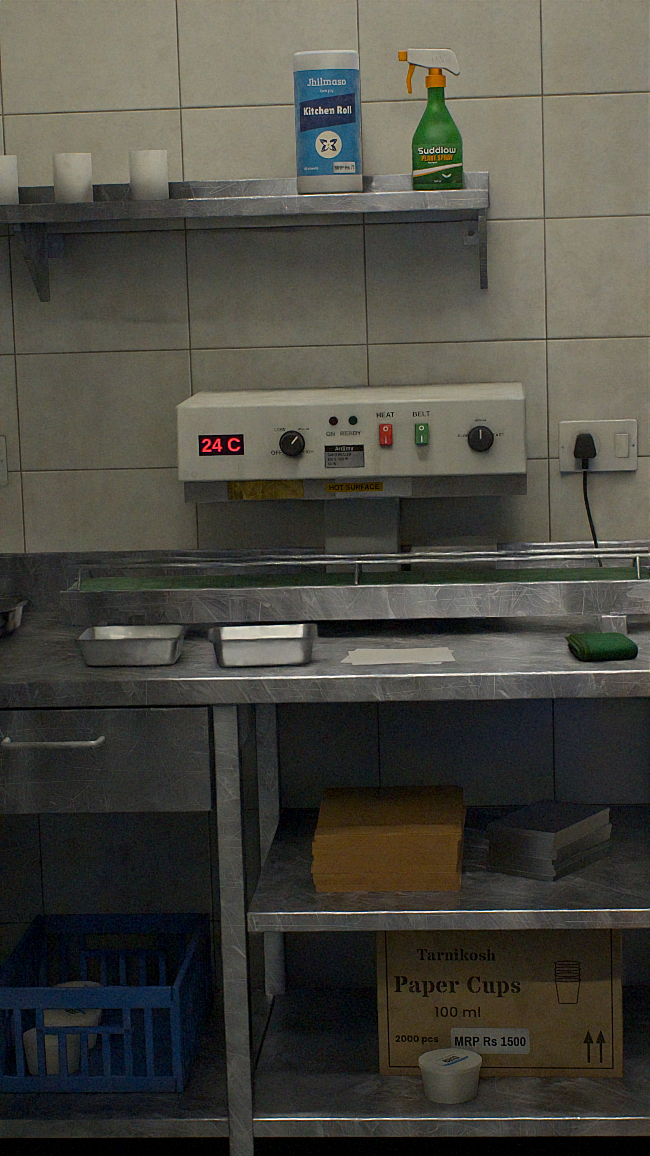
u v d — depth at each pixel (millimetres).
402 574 3840
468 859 3806
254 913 3554
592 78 3937
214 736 3514
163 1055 3864
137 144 4008
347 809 3787
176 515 4100
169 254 4032
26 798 3532
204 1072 3805
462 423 3672
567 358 4011
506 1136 3579
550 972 3705
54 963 4240
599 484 4039
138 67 3988
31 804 3533
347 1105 3645
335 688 3470
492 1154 3899
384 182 3972
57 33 3989
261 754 4108
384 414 3679
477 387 3867
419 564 3903
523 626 3821
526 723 4112
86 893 4216
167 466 4088
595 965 3696
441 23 3941
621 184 3960
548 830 3676
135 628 3675
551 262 3988
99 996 3703
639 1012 4020
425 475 3690
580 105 3945
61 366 4075
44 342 4071
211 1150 3953
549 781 4124
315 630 3586
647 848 3837
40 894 4222
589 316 3997
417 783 4142
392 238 4001
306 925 3551
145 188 3859
